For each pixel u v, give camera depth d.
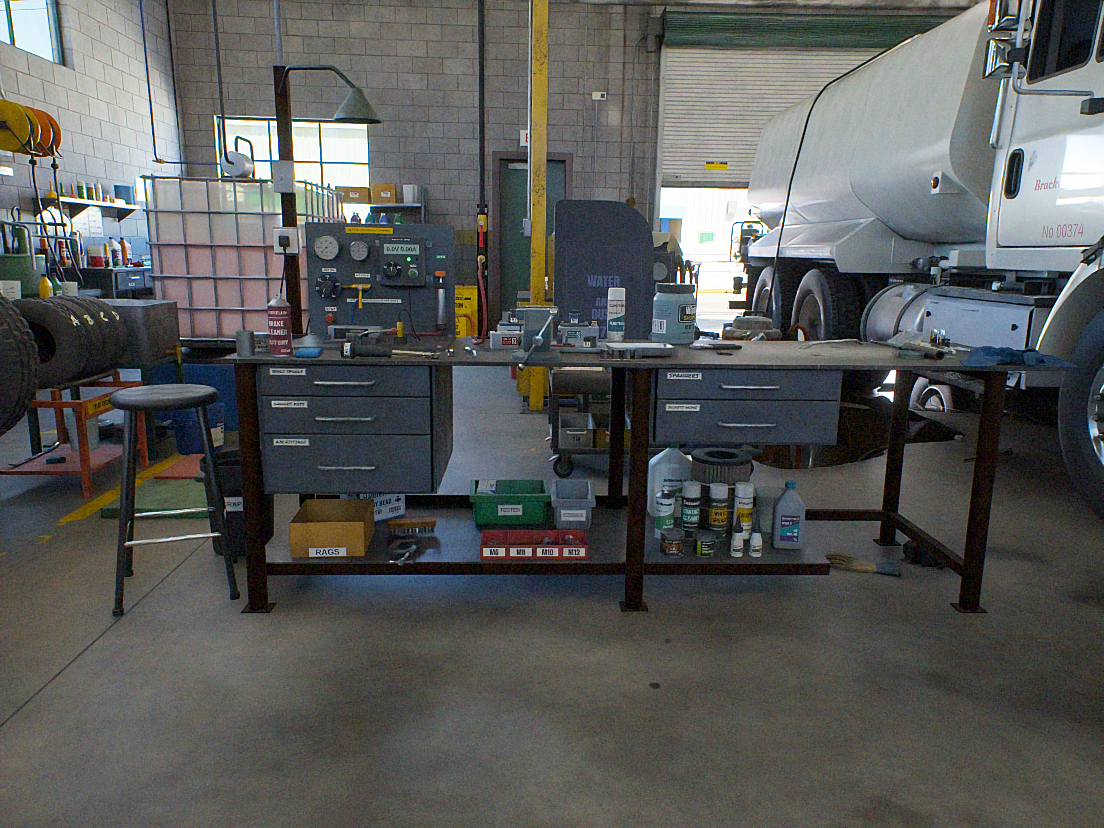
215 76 10.872
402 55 10.904
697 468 3.036
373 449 2.575
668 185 11.294
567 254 4.595
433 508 3.255
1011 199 4.539
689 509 2.927
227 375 5.139
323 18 10.781
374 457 2.580
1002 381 2.592
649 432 2.620
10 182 7.365
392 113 11.041
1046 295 4.363
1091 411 3.752
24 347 3.280
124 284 7.943
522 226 11.546
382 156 11.144
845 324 6.693
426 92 11.006
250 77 10.889
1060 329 3.971
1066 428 3.870
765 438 2.617
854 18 10.638
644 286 4.605
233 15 10.738
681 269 5.630
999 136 4.942
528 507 3.066
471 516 3.165
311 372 2.519
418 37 10.868
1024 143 4.434
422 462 2.589
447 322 3.099
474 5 10.818
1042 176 4.278
